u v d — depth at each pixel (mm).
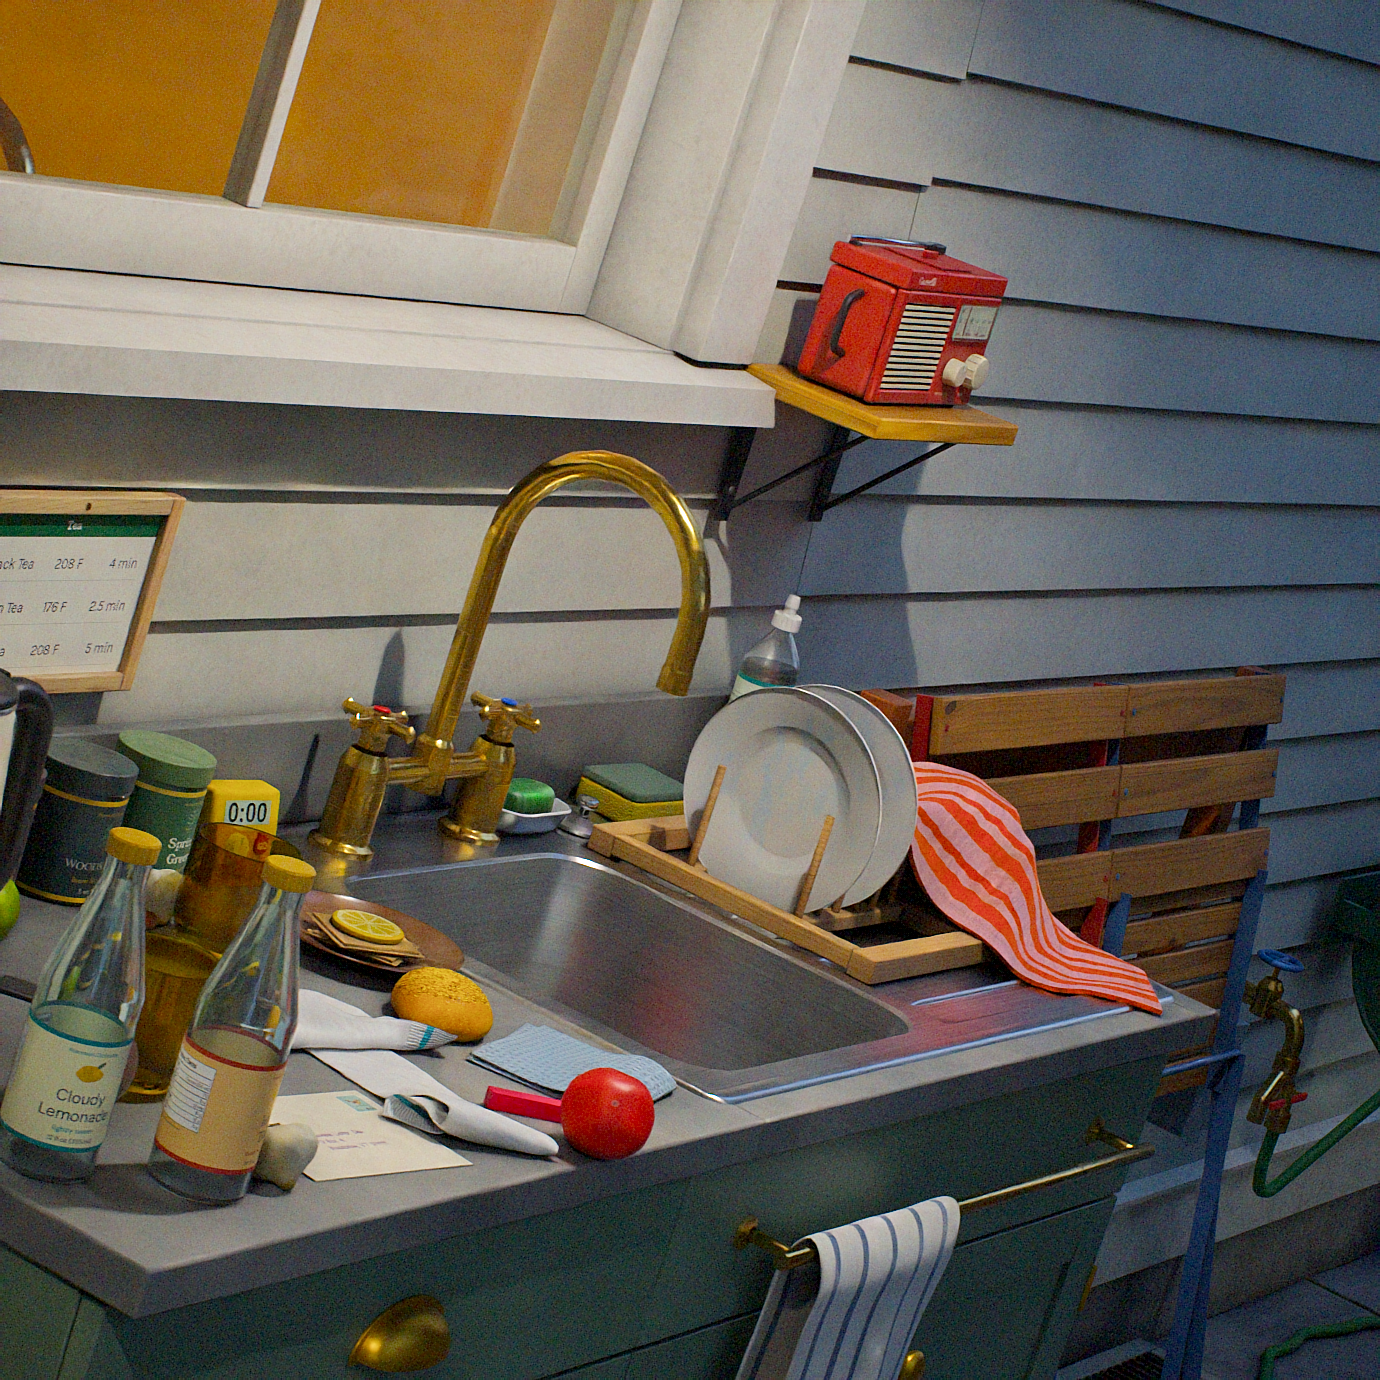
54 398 2841
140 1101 2553
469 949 3331
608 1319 2876
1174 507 4531
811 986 3308
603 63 3473
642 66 3468
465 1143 2664
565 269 3489
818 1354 3044
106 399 2889
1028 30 3817
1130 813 4338
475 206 4378
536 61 4332
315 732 3222
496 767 3337
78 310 2831
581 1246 2799
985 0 3730
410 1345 2602
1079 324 4152
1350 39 4429
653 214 3508
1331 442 4839
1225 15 4147
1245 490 4662
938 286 3595
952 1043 3220
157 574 2976
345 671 3271
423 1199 2544
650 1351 2954
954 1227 3184
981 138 3820
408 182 4421
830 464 3793
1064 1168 3374
